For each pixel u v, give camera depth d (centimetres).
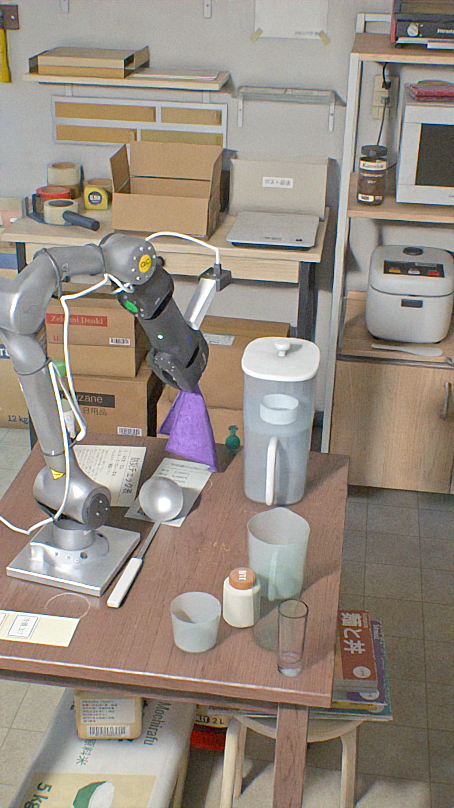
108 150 320.4
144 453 192.6
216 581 157.9
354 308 317.7
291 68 301.3
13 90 316.4
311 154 311.6
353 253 323.5
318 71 300.5
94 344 306.6
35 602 152.3
